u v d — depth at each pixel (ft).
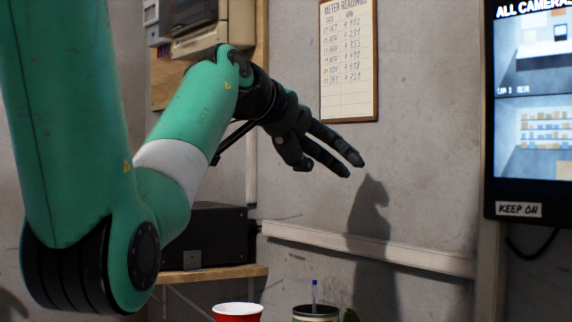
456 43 3.039
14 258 6.404
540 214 2.378
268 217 4.697
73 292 1.777
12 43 1.560
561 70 2.254
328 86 3.962
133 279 1.790
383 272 3.604
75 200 1.694
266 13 4.563
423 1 3.218
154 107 6.460
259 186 4.794
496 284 2.807
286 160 3.301
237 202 5.105
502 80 2.509
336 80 3.887
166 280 4.407
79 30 1.569
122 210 1.763
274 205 4.618
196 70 2.680
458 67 3.039
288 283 4.490
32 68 1.572
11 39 1.557
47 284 1.795
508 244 2.774
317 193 4.147
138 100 6.803
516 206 2.481
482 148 2.852
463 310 3.074
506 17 2.465
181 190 2.178
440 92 3.157
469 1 2.943
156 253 1.918
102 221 1.745
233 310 3.599
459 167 3.071
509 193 2.511
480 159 2.865
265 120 2.967
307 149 3.433
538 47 2.339
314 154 3.457
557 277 2.585
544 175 2.353
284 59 4.421
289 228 4.328
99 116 1.660
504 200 2.537
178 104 2.498
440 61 3.143
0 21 1.552
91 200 1.705
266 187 4.706
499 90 2.527
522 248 2.749
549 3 2.274
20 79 1.592
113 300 1.780
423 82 3.260
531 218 2.419
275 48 4.517
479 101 2.935
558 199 2.303
